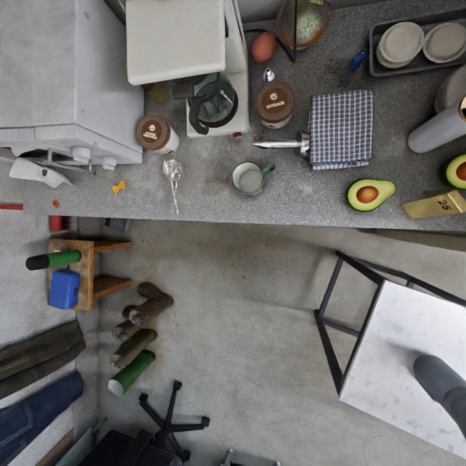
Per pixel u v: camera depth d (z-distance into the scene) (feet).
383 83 2.042
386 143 2.045
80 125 1.759
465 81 1.717
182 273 5.715
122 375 4.957
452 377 2.075
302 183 2.207
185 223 5.674
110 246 5.238
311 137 1.988
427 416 2.432
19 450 4.410
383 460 4.805
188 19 1.352
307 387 5.109
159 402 5.917
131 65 1.439
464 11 1.846
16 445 4.409
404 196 2.021
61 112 1.728
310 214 2.196
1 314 4.160
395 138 2.029
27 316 4.580
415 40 1.848
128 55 1.444
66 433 5.550
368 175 2.081
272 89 1.960
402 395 2.479
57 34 1.722
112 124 2.069
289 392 5.197
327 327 4.997
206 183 2.416
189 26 1.351
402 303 2.463
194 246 5.633
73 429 5.711
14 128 1.840
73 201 2.787
